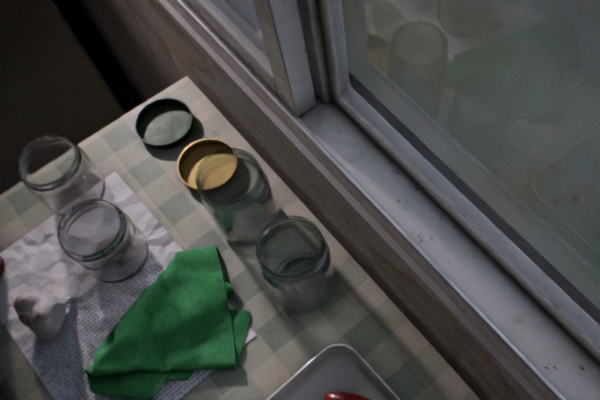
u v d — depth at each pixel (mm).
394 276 764
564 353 608
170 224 857
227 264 832
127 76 1843
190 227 855
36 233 851
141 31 1123
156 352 769
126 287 817
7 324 796
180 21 829
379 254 754
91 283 820
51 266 830
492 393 740
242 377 768
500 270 645
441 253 653
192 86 957
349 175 685
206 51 808
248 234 850
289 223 857
